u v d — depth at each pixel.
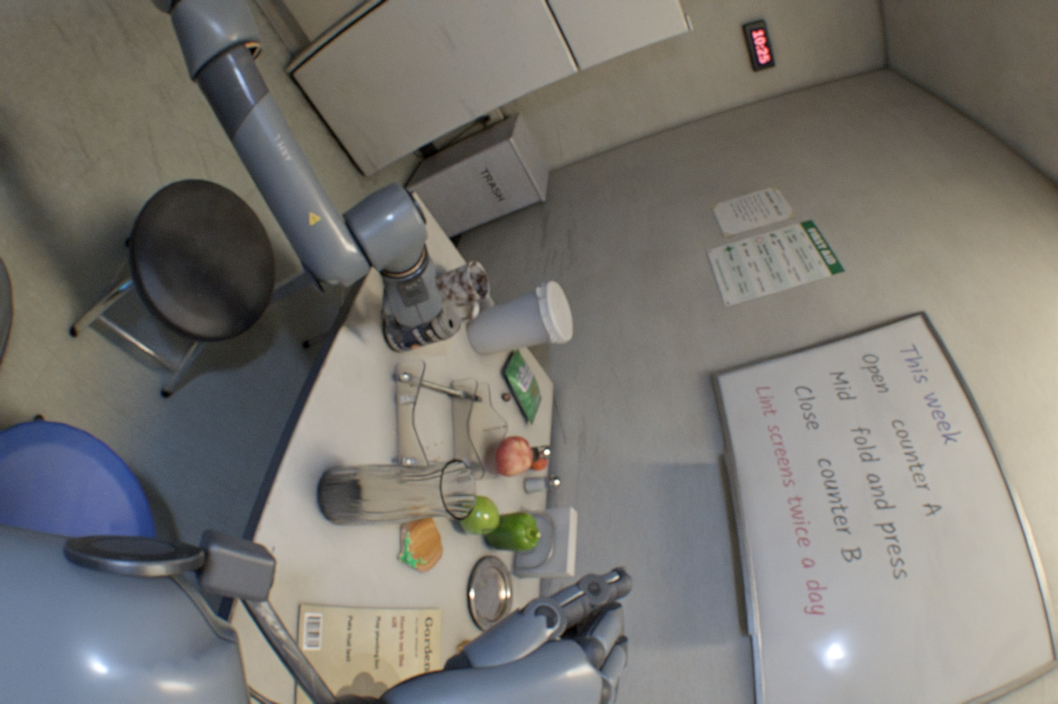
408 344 0.687
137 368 0.799
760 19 1.696
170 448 0.831
